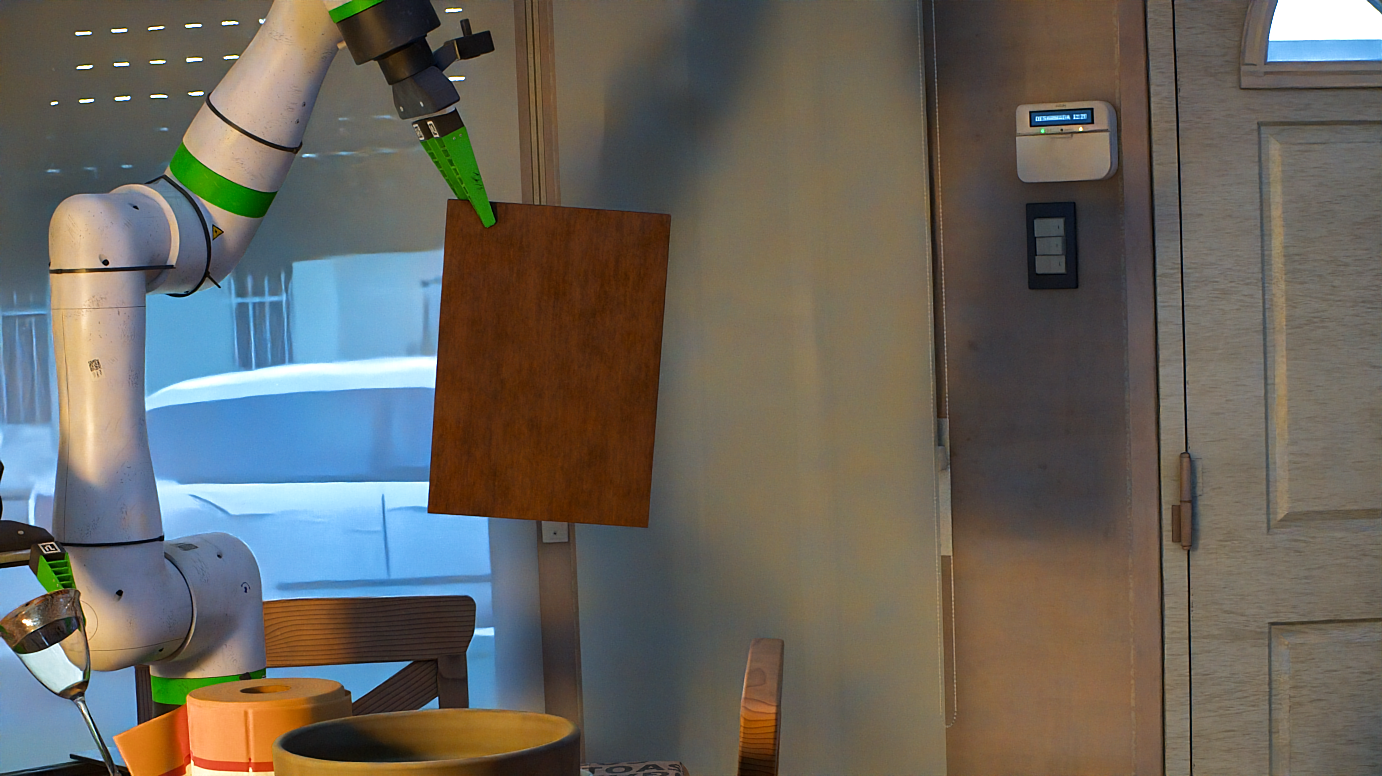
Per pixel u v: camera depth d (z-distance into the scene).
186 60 4.354
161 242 3.029
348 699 2.371
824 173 4.069
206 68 4.355
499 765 2.137
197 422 4.443
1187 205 3.834
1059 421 3.949
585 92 4.303
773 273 4.148
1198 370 3.869
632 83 4.247
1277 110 3.811
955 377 4.038
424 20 2.890
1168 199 3.830
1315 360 3.864
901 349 4.037
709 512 4.282
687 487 4.300
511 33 4.340
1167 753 3.950
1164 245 3.840
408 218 4.388
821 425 4.139
